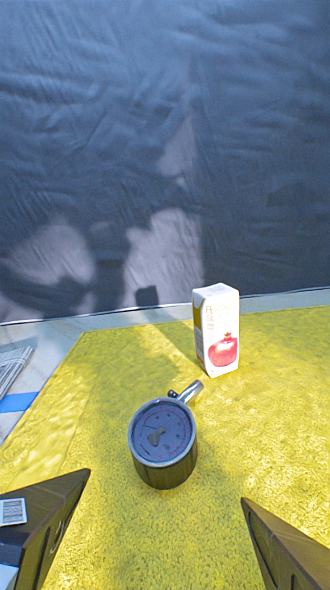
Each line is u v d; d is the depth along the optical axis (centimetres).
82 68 31.3
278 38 29.9
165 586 10.7
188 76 31.2
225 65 31.1
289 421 18.0
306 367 23.6
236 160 35.7
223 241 40.7
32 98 32.2
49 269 42.0
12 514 6.1
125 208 38.8
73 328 41.1
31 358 32.9
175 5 28.4
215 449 16.6
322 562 6.5
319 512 12.6
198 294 21.4
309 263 42.7
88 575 11.4
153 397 22.2
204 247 40.7
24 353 31.3
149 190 37.3
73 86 32.0
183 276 42.9
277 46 30.2
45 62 30.8
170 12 28.7
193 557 11.5
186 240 40.1
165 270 42.8
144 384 24.1
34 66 30.9
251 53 30.6
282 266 42.2
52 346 35.6
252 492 13.8
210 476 14.9
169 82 31.5
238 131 34.2
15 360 29.4
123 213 39.1
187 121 33.2
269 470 14.9
